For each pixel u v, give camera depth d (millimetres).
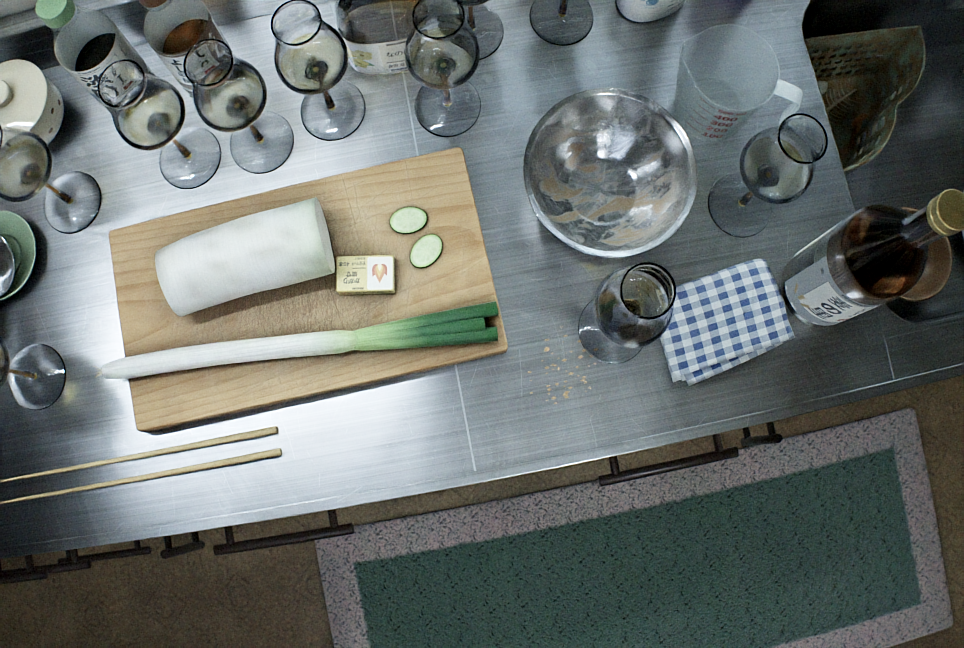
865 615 1584
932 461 1643
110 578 1611
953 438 1651
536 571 1607
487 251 900
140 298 871
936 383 1671
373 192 889
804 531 1615
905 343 882
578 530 1620
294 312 868
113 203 911
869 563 1602
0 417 871
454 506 1636
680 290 881
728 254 899
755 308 879
